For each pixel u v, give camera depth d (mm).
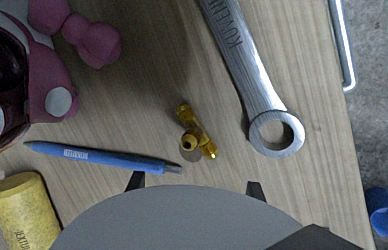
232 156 172
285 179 167
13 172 247
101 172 212
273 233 55
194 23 147
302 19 131
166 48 157
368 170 1026
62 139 211
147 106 177
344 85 227
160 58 161
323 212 167
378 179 1027
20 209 208
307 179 162
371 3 830
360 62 898
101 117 191
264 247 50
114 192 216
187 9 146
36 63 111
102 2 159
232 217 56
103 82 180
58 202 243
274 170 166
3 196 203
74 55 178
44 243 223
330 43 132
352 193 157
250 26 139
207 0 134
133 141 191
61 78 116
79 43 145
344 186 157
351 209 161
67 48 178
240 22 134
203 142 162
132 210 58
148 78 168
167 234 50
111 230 53
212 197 62
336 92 139
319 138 151
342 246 53
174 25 151
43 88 112
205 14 138
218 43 141
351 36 878
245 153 168
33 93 110
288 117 142
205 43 150
